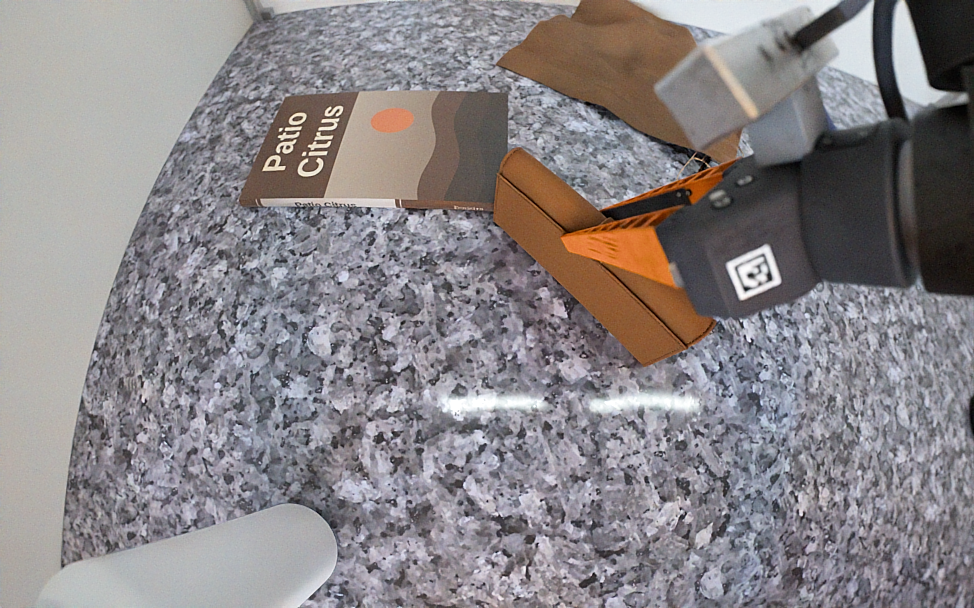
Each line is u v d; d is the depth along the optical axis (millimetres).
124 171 337
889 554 216
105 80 282
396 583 240
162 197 380
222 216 366
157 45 342
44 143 228
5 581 153
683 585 232
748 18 480
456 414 291
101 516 242
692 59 82
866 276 85
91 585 75
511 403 294
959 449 246
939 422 262
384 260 343
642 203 220
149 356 306
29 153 215
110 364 301
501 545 252
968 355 290
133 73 318
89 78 262
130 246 354
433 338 315
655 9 507
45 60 206
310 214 363
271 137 388
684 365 303
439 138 380
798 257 101
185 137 418
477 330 317
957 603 172
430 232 354
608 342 312
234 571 133
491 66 452
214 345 311
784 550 234
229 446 277
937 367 288
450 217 360
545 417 289
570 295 329
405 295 330
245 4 493
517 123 409
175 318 321
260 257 345
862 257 82
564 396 296
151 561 103
